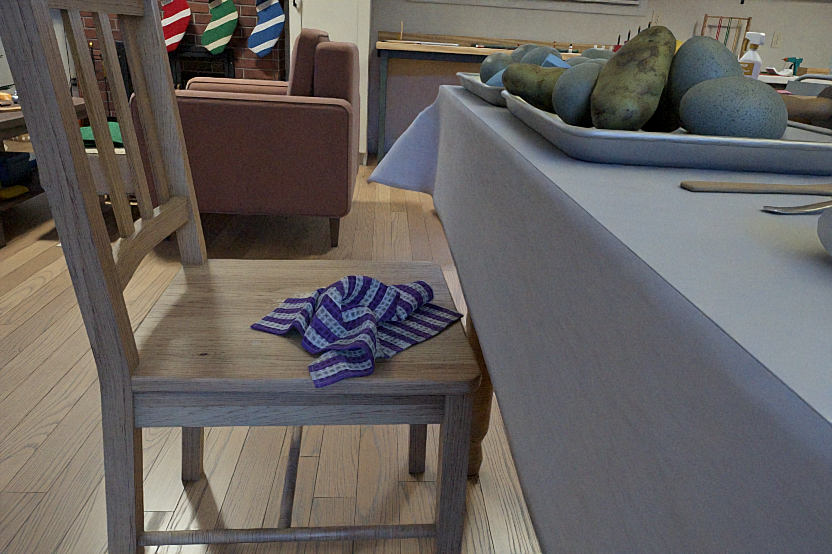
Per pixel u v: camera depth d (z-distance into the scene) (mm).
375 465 1273
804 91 2635
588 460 287
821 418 138
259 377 714
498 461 1308
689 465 194
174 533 805
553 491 338
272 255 2422
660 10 4416
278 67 4165
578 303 308
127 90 4128
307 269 1046
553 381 344
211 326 827
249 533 813
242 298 918
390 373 738
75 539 1048
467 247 695
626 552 240
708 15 4445
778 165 423
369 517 1135
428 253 2553
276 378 715
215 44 3999
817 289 215
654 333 222
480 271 600
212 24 3958
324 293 824
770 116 441
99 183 2460
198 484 1191
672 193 350
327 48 2341
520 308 432
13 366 1551
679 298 205
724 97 445
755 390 163
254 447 1306
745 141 408
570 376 316
